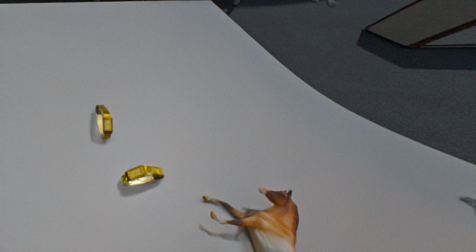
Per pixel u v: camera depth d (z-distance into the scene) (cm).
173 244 48.3
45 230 46.6
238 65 88.1
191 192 55.6
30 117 61.4
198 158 61.5
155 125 65.8
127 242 47.4
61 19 88.9
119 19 94.6
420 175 69.0
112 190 53.2
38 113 62.5
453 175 70.5
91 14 93.8
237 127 69.8
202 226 51.3
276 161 64.5
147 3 105.4
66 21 88.6
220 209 54.2
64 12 91.9
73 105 65.7
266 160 64.2
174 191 55.2
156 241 48.2
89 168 55.5
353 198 61.8
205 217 52.6
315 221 56.4
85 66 75.7
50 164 54.7
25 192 50.2
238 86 80.9
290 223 50.3
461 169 71.9
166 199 53.8
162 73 79.1
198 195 55.4
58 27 85.8
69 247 45.4
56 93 67.4
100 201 51.4
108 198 52.0
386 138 75.4
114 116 65.5
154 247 47.5
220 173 59.8
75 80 71.5
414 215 62.1
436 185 67.9
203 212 53.2
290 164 64.7
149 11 101.6
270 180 60.7
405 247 57.4
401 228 59.7
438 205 64.7
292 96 82.0
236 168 61.3
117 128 63.3
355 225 57.8
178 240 48.9
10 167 52.9
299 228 54.7
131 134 62.8
